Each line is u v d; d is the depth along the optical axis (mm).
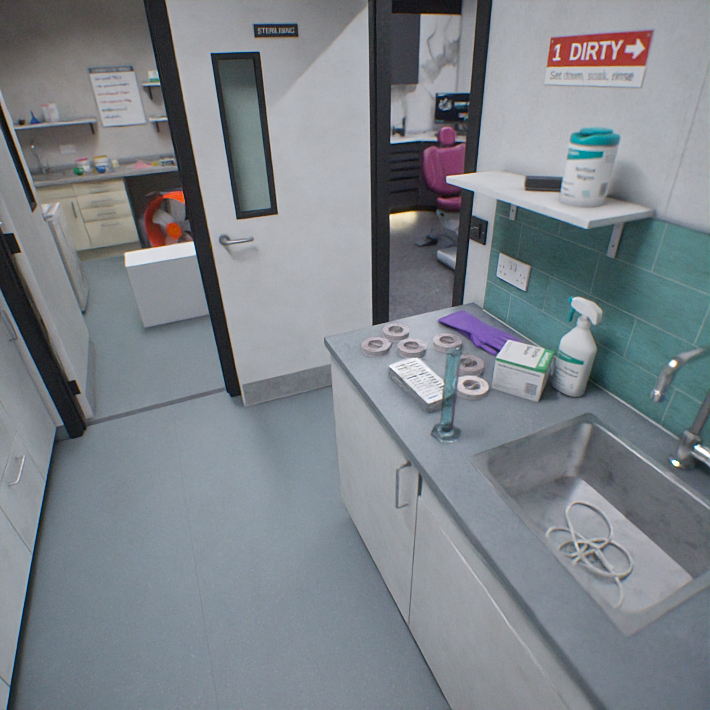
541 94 1228
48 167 4806
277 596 1728
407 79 5605
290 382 2751
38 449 2125
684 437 981
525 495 1182
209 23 1758
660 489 1008
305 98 2020
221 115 1930
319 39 1924
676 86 908
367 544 1762
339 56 1985
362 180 2303
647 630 717
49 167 4809
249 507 2094
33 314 2188
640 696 639
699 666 667
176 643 1586
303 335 2625
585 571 1003
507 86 1333
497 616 917
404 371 1312
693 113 891
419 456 1070
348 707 1408
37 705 1419
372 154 2310
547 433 1120
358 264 2530
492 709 1043
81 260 5011
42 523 2037
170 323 3684
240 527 2001
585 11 1047
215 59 1822
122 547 1925
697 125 891
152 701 1431
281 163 2120
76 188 4611
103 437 2529
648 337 1101
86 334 3114
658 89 943
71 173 4777
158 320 3652
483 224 1578
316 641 1583
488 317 1650
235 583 1777
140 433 2551
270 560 1860
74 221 4746
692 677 655
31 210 2458
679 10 864
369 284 2619
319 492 2158
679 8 863
